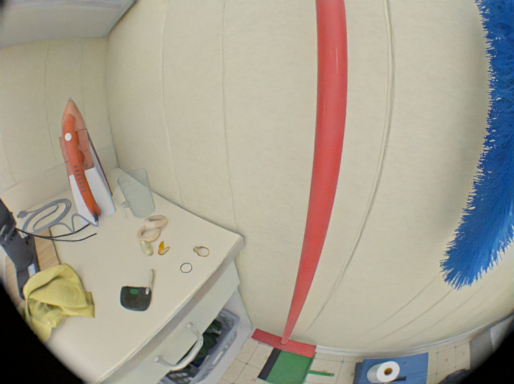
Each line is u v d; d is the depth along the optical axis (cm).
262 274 30.6
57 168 25.1
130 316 8.6
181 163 29.8
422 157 14.3
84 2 13.5
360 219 19.0
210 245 24.5
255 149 22.3
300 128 19.2
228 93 21.7
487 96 8.6
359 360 28.6
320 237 14.7
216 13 19.1
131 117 35.5
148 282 14.3
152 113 30.3
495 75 5.3
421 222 15.5
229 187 26.3
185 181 30.9
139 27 26.9
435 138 13.2
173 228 27.0
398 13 11.4
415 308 17.9
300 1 15.0
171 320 10.9
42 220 12.7
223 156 24.8
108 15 24.5
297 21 15.9
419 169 14.7
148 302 11.4
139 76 29.9
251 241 28.1
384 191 17.0
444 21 9.1
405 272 17.7
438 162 13.5
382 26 12.7
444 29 9.5
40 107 18.1
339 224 20.4
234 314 45.3
